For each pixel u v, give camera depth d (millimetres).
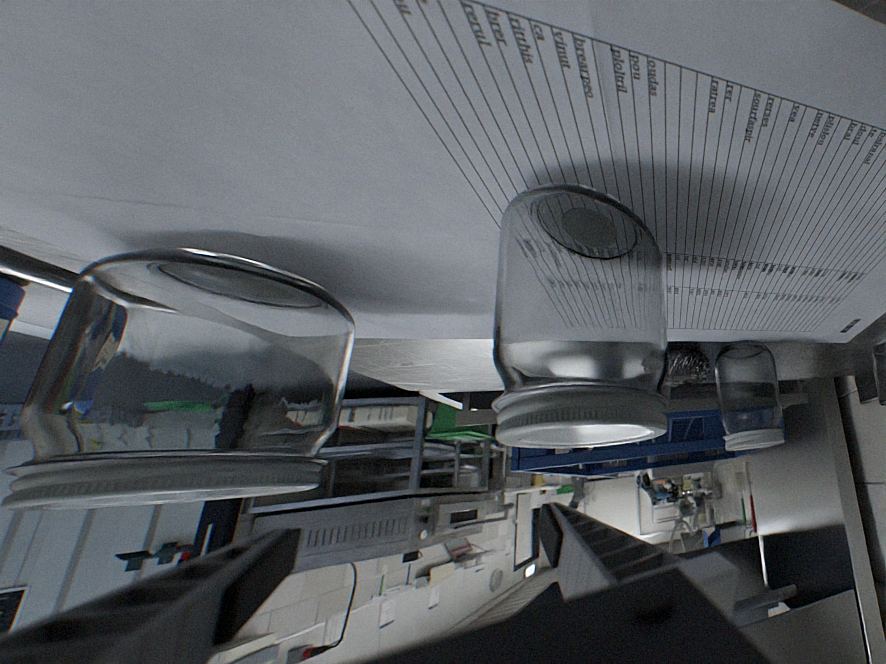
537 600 789
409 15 95
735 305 287
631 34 106
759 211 186
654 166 151
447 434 2232
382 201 149
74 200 131
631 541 98
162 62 97
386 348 276
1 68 94
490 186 149
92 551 1960
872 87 131
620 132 135
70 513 1959
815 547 703
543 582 5264
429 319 243
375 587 2649
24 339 1335
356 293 205
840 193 182
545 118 126
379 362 298
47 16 86
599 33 105
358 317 229
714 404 609
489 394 585
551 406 118
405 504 2099
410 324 246
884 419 566
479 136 129
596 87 119
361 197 146
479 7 96
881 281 282
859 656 526
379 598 2682
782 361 461
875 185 180
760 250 220
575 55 109
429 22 97
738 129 140
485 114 122
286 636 2025
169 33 92
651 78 118
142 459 132
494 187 150
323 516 1960
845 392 680
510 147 134
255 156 125
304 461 173
